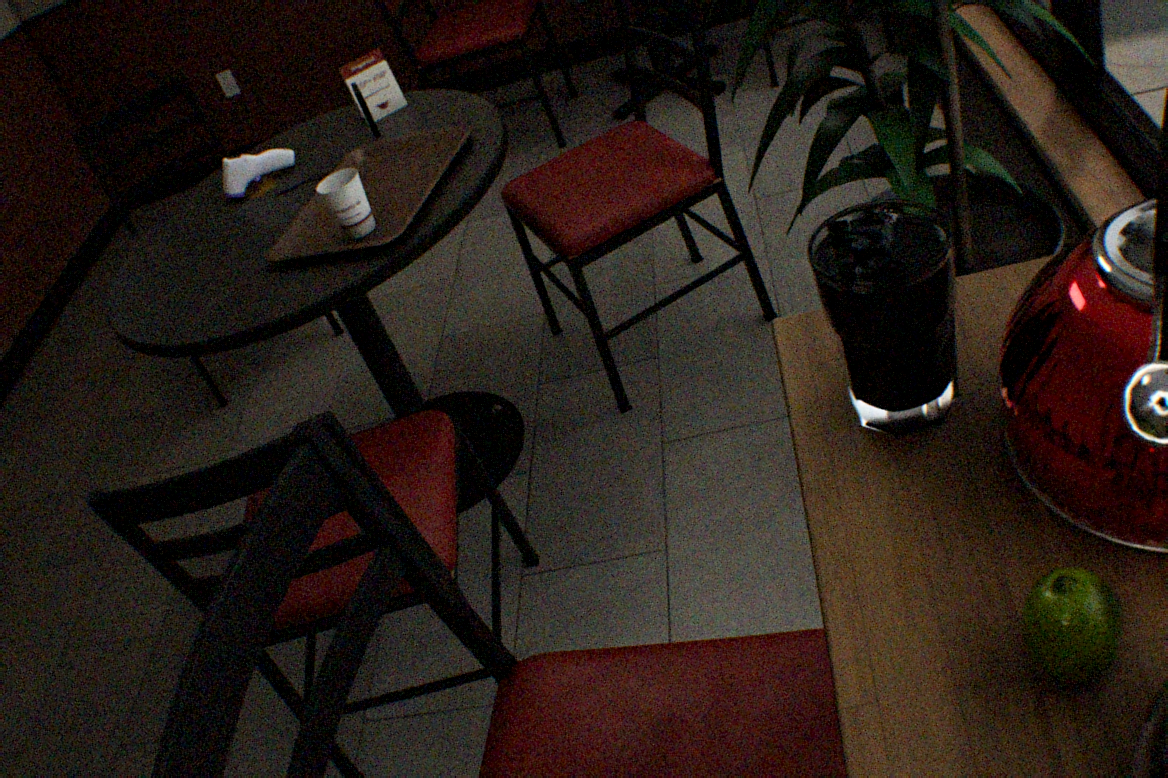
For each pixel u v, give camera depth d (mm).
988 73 2467
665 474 2213
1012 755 472
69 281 4065
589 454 2337
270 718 2030
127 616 2413
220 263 1947
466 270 3133
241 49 4097
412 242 1744
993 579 553
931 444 643
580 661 967
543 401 2534
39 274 3889
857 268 603
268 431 2821
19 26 3983
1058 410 529
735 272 2687
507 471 2369
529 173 2448
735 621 1869
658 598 1967
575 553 2123
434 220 1779
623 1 2322
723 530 2044
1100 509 528
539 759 891
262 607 736
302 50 4101
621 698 914
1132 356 495
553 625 1997
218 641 681
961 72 3128
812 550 614
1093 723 468
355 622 820
